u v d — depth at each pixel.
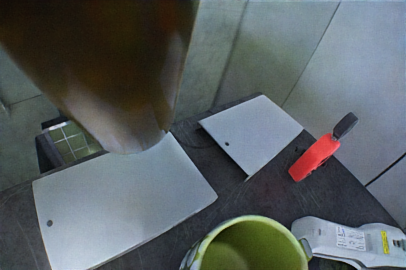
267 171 0.286
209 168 0.268
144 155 0.239
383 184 0.693
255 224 0.132
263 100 0.397
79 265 0.133
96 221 0.167
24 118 0.627
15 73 0.499
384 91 0.604
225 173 0.268
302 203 0.255
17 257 0.124
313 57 0.825
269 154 0.288
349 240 0.173
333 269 0.185
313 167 0.240
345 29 0.650
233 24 1.055
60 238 0.144
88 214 0.170
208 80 1.305
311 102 0.918
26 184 0.182
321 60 0.798
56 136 0.671
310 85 0.891
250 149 0.287
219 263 0.174
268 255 0.144
